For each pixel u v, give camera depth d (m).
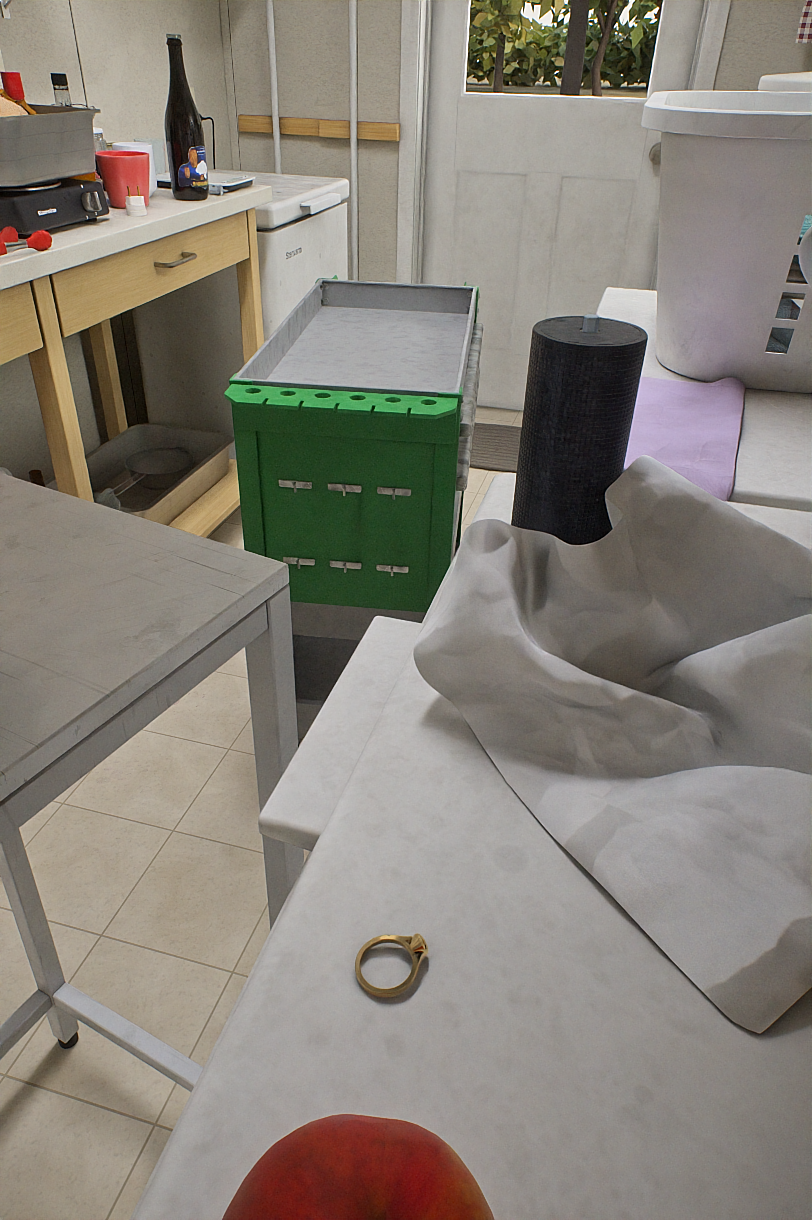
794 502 0.666
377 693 0.413
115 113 2.476
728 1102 0.253
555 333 0.386
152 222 1.695
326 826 0.341
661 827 0.315
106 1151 1.117
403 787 0.355
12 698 0.456
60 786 0.450
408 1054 0.262
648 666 0.409
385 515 1.385
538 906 0.307
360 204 3.104
